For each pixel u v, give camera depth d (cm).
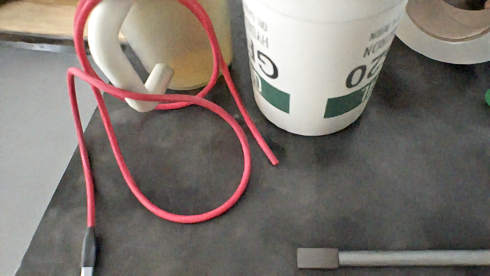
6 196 122.9
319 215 21.6
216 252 20.9
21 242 113.8
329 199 22.1
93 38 16.4
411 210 21.4
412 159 23.1
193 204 22.5
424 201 21.6
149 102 21.6
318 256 19.7
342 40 15.9
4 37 119.7
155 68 24.0
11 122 140.0
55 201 23.3
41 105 143.5
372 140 24.1
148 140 25.3
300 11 14.8
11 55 160.4
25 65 156.3
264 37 17.8
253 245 21.0
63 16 120.3
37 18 120.8
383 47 18.0
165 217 21.8
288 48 17.2
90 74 20.0
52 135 135.2
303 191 22.5
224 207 21.8
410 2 25.7
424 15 26.4
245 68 28.2
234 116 25.9
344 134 24.5
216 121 25.7
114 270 20.7
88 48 113.8
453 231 20.6
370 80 20.4
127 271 20.6
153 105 22.3
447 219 20.9
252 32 18.8
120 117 26.5
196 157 24.3
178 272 20.4
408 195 21.9
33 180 125.5
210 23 20.9
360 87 20.2
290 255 20.5
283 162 23.7
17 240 114.3
